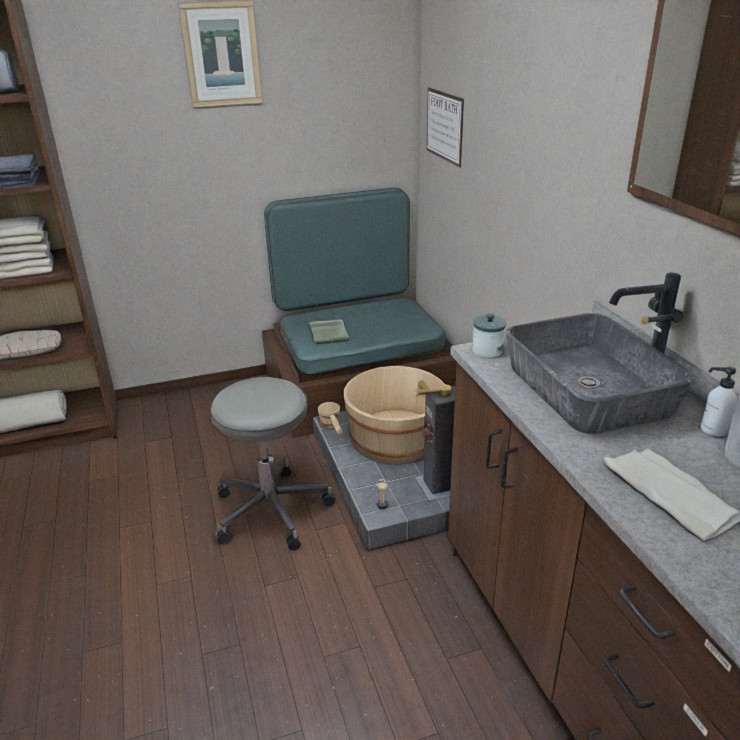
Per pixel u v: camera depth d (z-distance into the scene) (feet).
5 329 10.387
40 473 9.838
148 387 11.585
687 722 4.386
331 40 9.964
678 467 5.148
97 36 9.043
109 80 9.322
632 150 6.309
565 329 6.583
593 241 7.107
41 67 9.009
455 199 10.114
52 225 9.912
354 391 9.792
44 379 10.938
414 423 8.921
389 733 6.351
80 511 9.112
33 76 8.439
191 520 8.915
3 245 8.896
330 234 11.011
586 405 5.331
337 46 10.027
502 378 6.333
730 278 5.480
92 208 10.011
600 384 6.076
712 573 4.239
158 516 8.995
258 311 11.589
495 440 6.415
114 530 8.782
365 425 9.064
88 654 7.167
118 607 7.698
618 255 6.761
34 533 8.764
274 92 10.051
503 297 9.211
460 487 7.485
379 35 10.138
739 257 5.359
